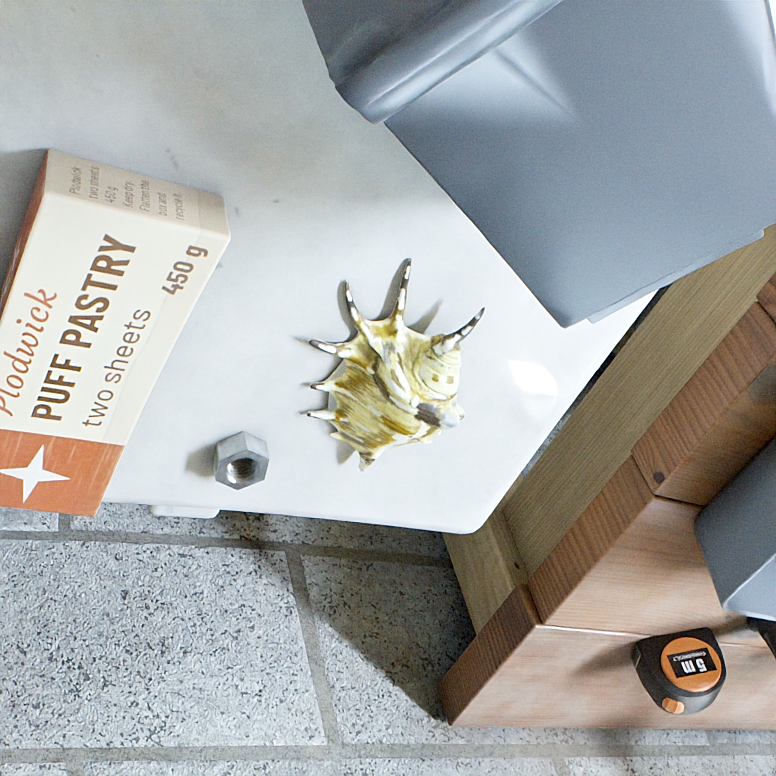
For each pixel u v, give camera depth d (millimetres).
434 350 477
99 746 695
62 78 296
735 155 198
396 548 954
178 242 343
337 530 929
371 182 385
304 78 325
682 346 662
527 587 761
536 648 772
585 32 162
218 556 841
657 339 685
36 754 666
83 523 789
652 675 790
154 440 500
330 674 834
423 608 928
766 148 196
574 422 781
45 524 768
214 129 335
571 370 540
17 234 349
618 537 663
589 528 689
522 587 758
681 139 191
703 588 754
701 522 649
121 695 724
